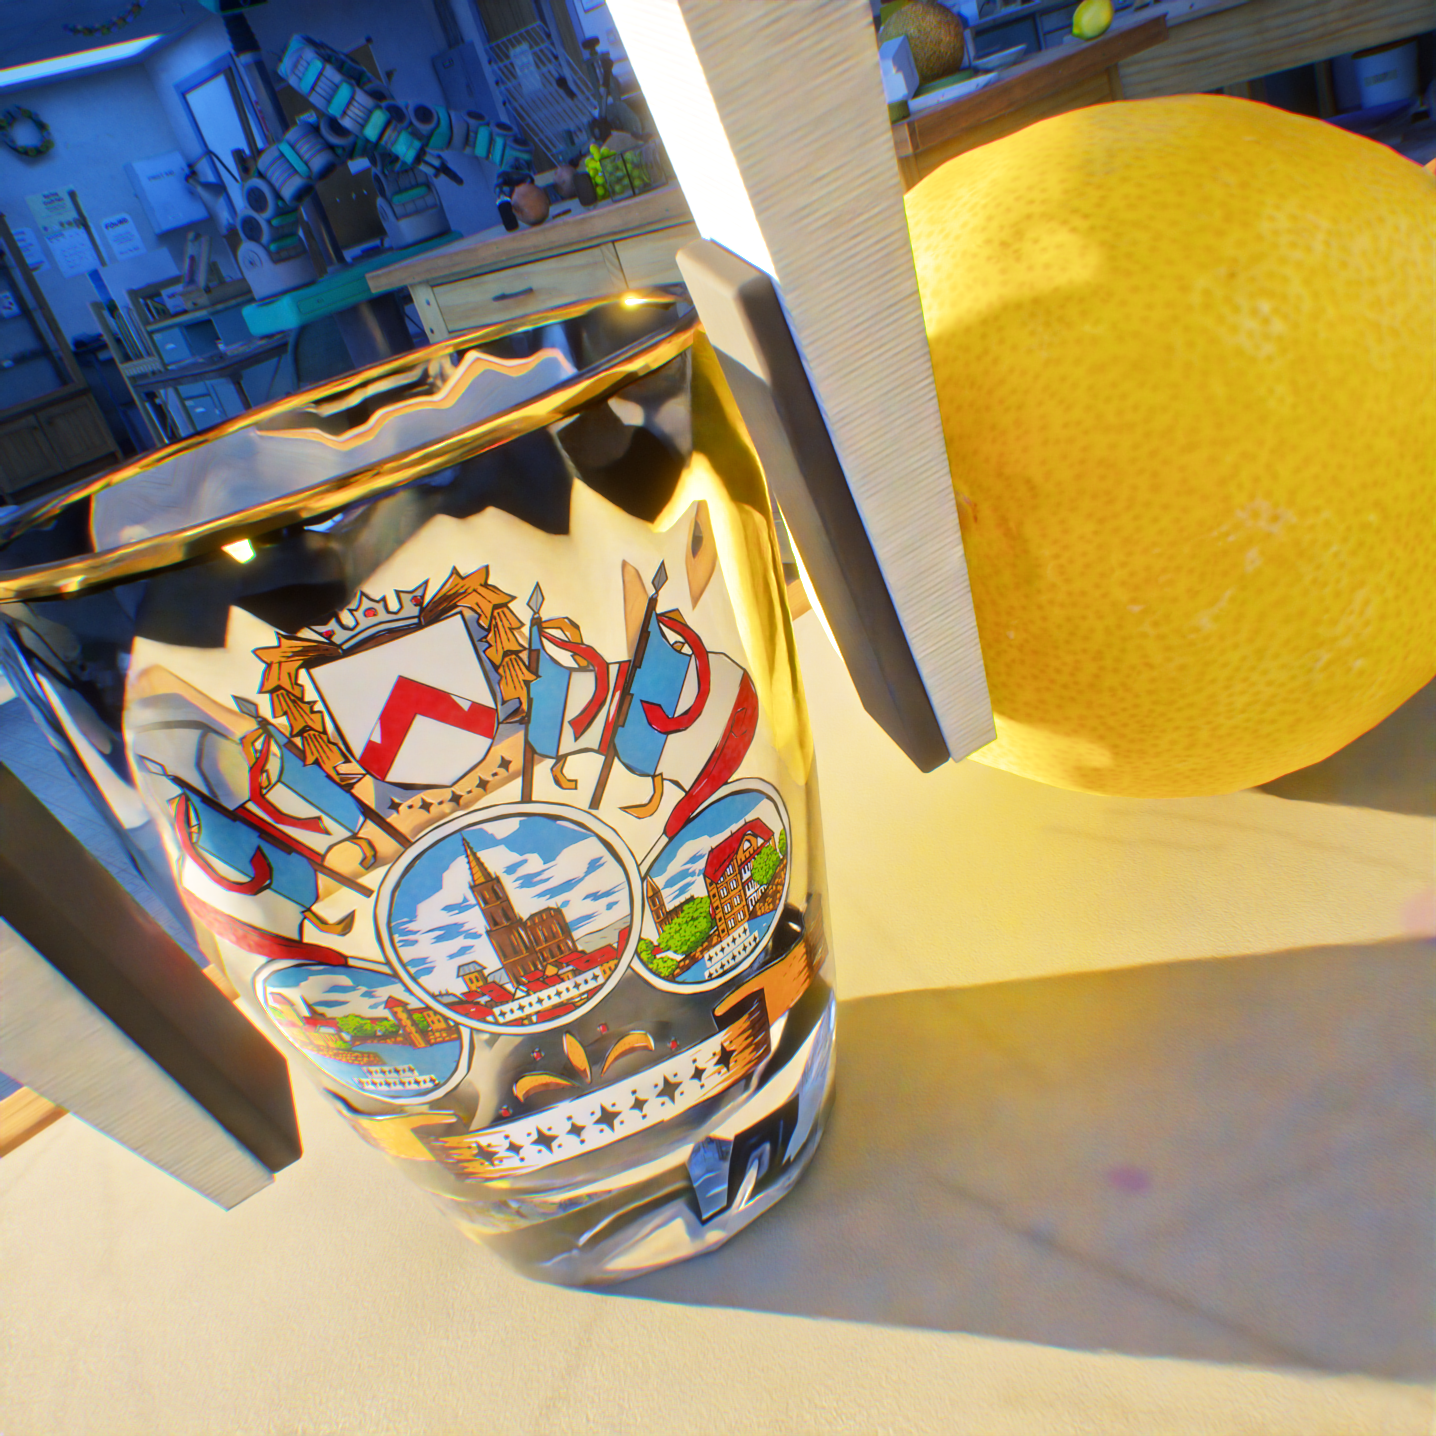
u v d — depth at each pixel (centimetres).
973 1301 9.0
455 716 7.3
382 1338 10.3
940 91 223.4
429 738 7.4
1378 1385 7.7
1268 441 9.6
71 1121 14.5
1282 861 12.0
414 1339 10.2
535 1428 9.2
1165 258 9.7
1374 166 10.6
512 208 275.2
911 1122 10.6
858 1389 8.7
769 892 9.0
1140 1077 10.3
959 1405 8.3
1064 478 9.8
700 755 8.2
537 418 7.1
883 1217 9.8
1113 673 10.4
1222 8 340.1
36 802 7.3
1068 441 9.8
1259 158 10.2
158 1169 13.2
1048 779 12.0
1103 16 234.0
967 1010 11.5
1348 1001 10.3
